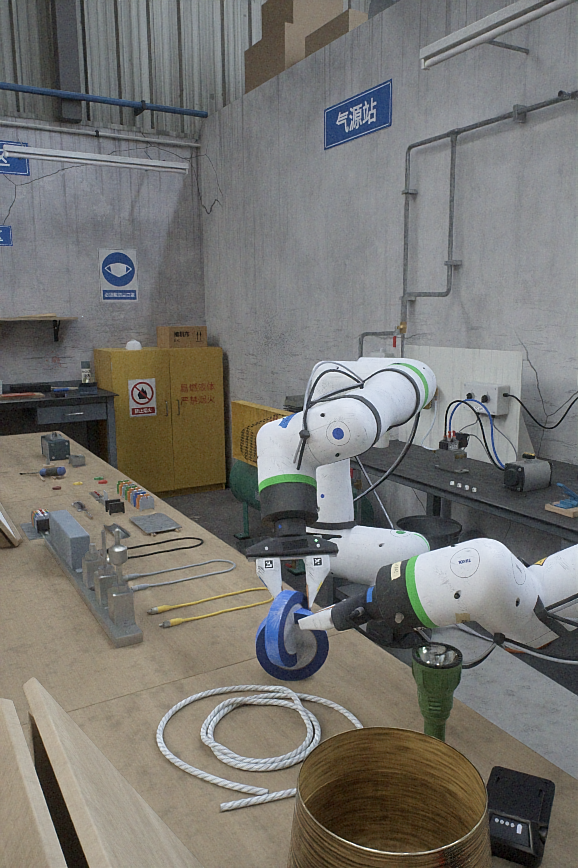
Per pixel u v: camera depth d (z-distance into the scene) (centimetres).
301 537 116.8
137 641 126.4
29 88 459.0
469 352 274.3
